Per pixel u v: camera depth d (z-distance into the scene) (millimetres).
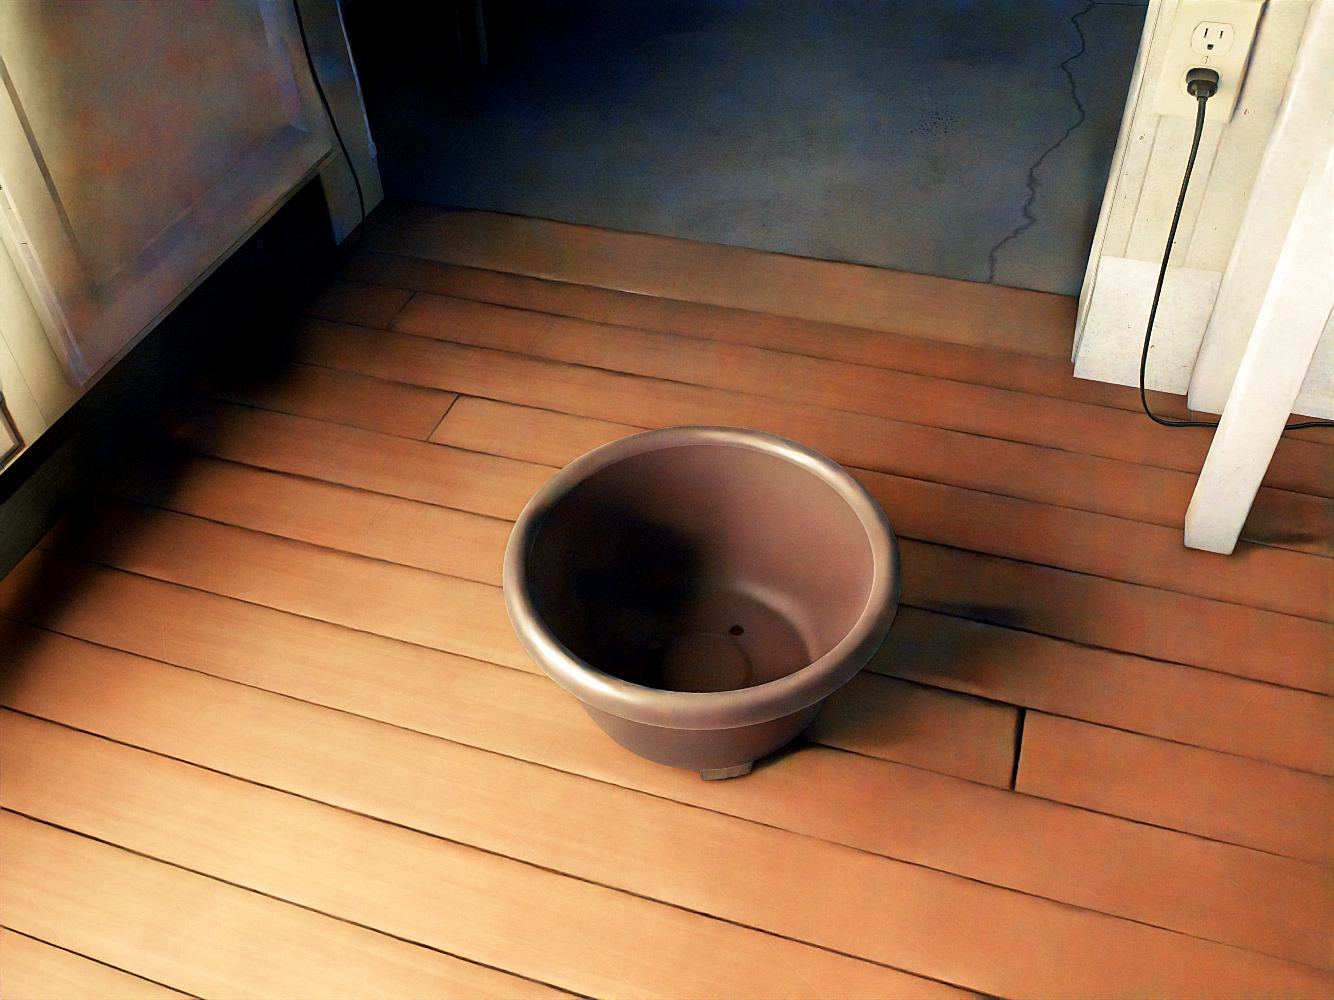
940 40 1929
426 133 1751
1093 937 835
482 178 1647
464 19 1853
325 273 1486
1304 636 1022
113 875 895
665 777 943
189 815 931
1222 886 859
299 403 1300
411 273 1479
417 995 821
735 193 1594
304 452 1241
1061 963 822
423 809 929
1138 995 804
